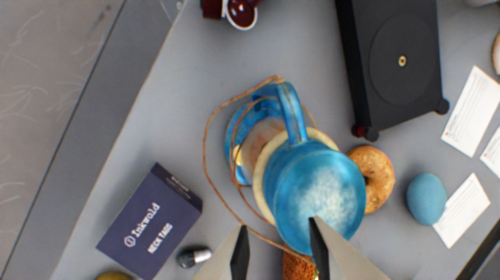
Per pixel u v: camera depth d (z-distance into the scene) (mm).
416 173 510
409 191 488
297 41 400
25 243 1168
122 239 377
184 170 417
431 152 504
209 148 416
